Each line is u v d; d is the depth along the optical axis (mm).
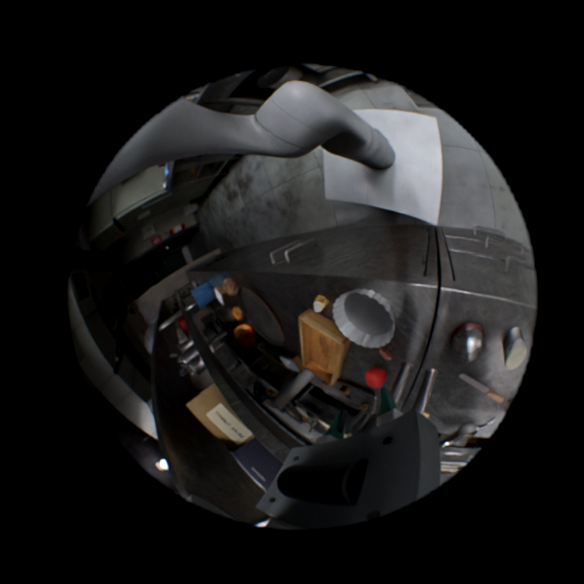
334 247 617
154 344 804
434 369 285
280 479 57
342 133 135
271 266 624
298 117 80
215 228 2719
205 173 1451
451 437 221
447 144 299
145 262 4183
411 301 270
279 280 533
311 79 277
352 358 494
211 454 380
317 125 89
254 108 495
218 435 375
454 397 257
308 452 91
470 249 293
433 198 240
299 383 742
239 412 334
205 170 1434
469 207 455
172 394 562
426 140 151
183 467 169
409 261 340
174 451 209
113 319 1076
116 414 461
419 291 248
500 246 236
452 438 213
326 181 401
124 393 630
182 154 64
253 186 1512
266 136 105
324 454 79
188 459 229
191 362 644
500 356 128
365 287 331
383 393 115
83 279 433
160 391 460
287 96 57
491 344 150
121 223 915
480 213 410
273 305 657
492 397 132
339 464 53
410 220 804
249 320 935
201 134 59
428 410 353
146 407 800
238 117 82
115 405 475
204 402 421
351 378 566
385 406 97
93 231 486
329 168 368
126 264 2003
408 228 649
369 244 541
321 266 463
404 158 225
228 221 2256
